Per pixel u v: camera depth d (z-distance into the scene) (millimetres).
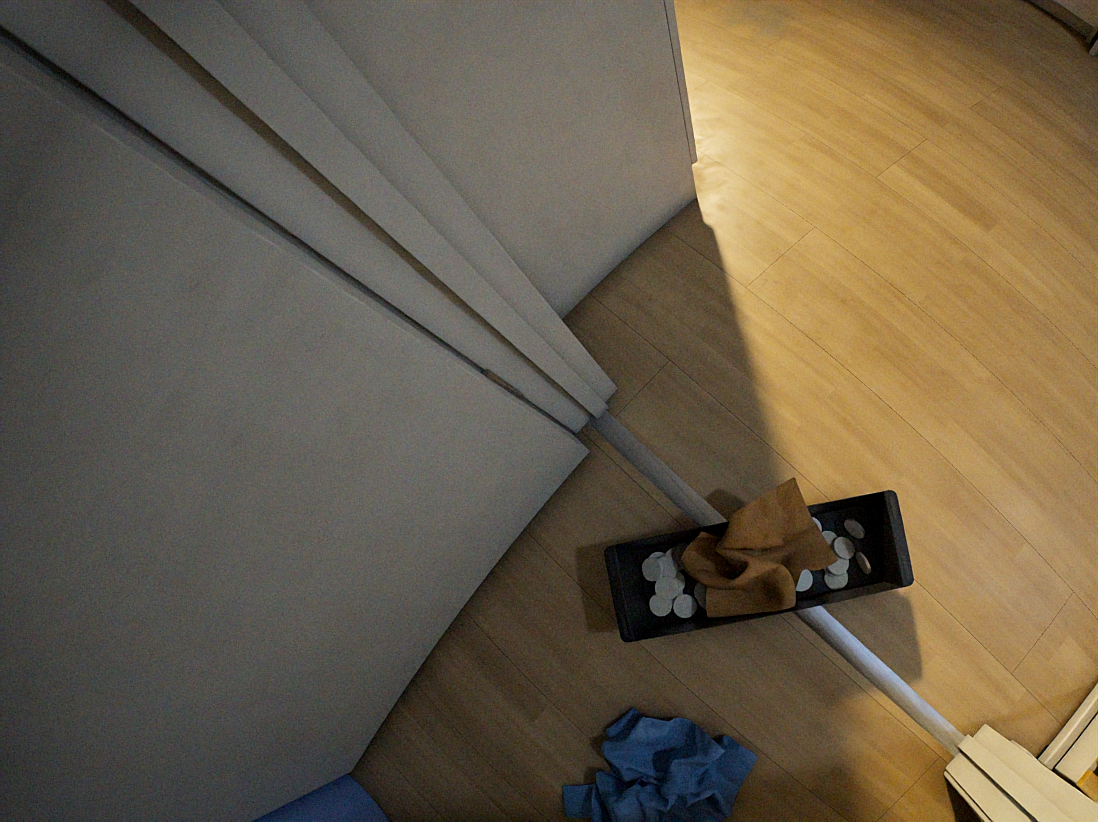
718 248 784
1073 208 795
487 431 492
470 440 477
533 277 641
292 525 316
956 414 775
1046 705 758
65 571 129
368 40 211
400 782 745
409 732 749
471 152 393
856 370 776
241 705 356
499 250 366
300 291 202
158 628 217
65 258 72
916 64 808
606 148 540
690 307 779
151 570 195
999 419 775
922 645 761
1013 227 790
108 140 63
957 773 711
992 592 764
